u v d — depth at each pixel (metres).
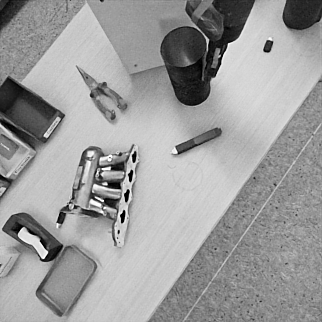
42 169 0.845
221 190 0.726
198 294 1.374
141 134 0.809
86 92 0.882
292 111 0.740
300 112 1.493
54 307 0.727
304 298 1.282
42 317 0.736
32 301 0.752
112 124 0.836
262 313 1.301
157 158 0.782
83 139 0.843
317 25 0.785
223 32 0.534
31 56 1.955
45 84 0.921
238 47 0.816
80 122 0.859
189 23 0.706
